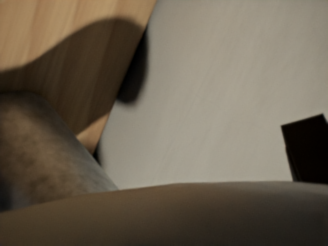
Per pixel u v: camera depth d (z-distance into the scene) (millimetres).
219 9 314
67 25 312
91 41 326
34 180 287
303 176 68
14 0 287
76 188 286
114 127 368
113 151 371
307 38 286
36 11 297
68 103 342
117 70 348
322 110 285
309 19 284
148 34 345
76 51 324
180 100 336
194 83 329
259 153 308
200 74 326
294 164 72
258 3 300
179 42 332
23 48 306
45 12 300
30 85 321
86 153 309
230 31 311
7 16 290
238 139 315
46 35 308
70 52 323
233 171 319
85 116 355
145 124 353
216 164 325
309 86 288
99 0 313
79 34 319
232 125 316
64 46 318
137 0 326
